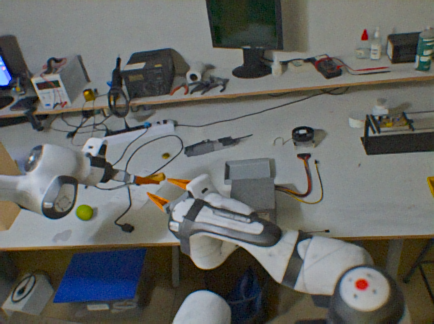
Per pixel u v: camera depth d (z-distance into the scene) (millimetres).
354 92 1835
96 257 2008
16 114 1852
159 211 1337
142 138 1771
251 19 1658
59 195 912
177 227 808
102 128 1911
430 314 1694
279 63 1879
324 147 1505
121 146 1740
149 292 2009
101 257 2003
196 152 1569
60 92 1778
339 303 575
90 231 1305
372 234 1117
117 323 1886
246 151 1561
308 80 1676
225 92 1700
